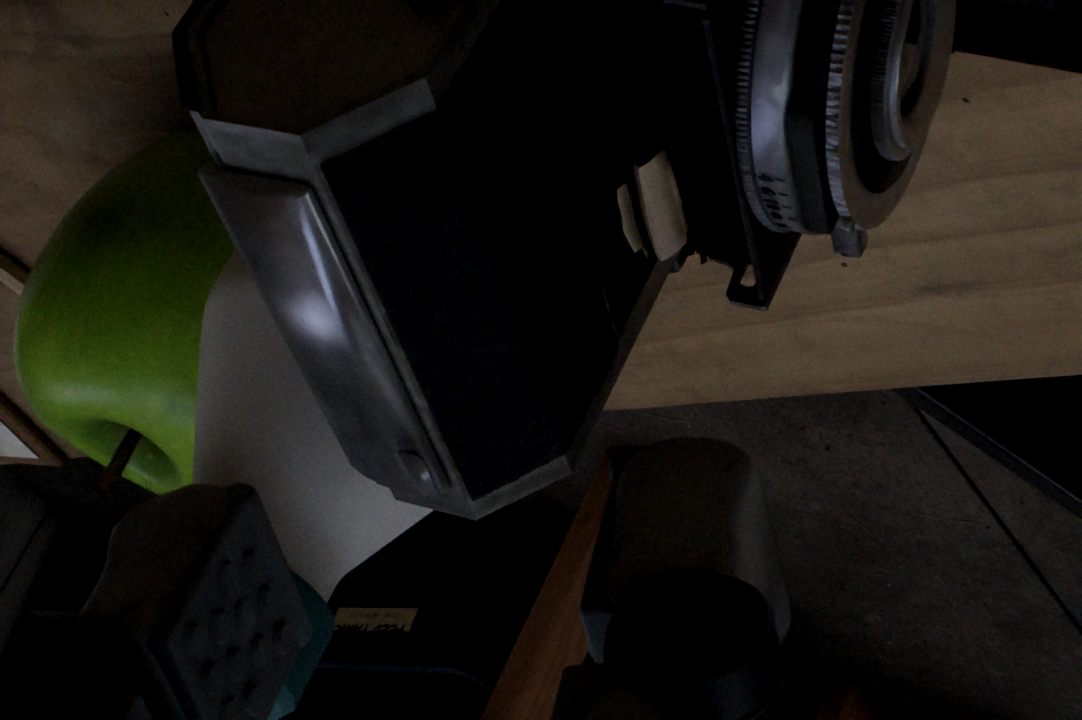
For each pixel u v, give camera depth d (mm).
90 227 387
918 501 2206
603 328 259
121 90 425
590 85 238
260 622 175
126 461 404
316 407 302
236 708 168
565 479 2460
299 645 182
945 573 2324
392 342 228
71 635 159
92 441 412
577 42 231
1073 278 368
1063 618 2316
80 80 427
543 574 2502
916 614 2438
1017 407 1138
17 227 497
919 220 370
